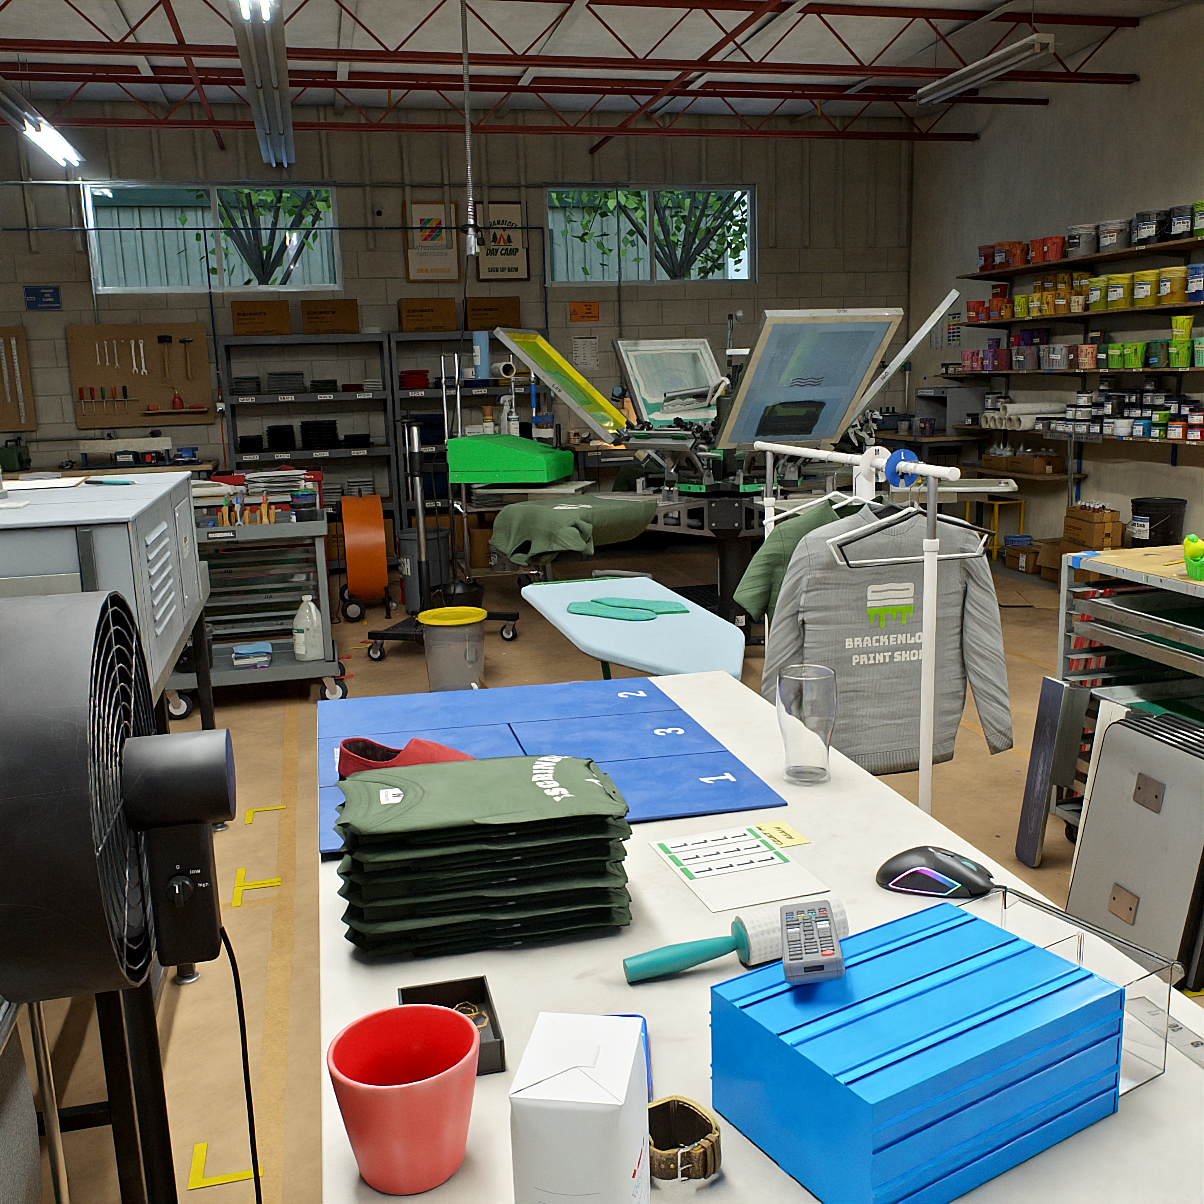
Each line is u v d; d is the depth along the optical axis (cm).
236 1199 212.6
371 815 115.3
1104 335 740.8
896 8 672.4
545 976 111.3
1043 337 809.1
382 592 725.5
